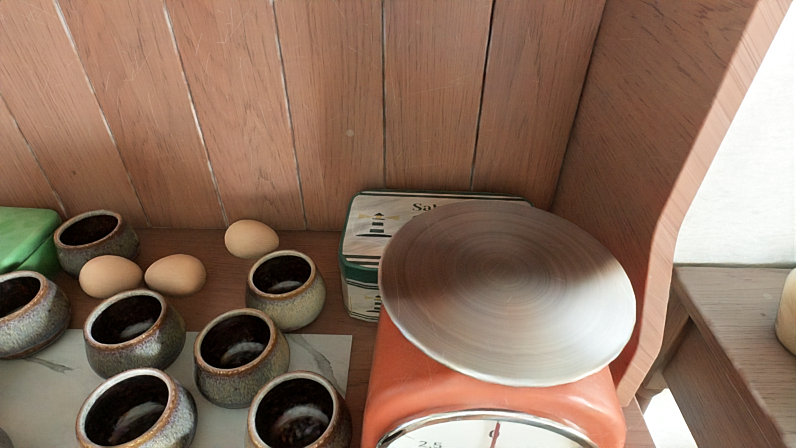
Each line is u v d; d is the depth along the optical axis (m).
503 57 0.433
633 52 0.354
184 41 0.430
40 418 0.377
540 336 0.218
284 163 0.511
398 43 0.427
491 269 0.253
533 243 0.270
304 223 0.564
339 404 0.328
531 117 0.469
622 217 0.368
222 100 0.466
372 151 0.498
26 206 0.557
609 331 0.220
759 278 0.593
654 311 0.334
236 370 0.349
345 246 0.436
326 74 0.447
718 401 0.543
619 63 0.377
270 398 0.354
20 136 0.498
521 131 0.479
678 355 0.623
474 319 0.226
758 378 0.478
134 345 0.371
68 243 0.505
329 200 0.541
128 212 0.559
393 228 0.458
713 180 0.544
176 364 0.417
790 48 0.448
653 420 0.880
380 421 0.250
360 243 0.440
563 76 0.442
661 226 0.318
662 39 0.315
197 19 0.418
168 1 0.409
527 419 0.226
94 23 0.422
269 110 0.472
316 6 0.409
